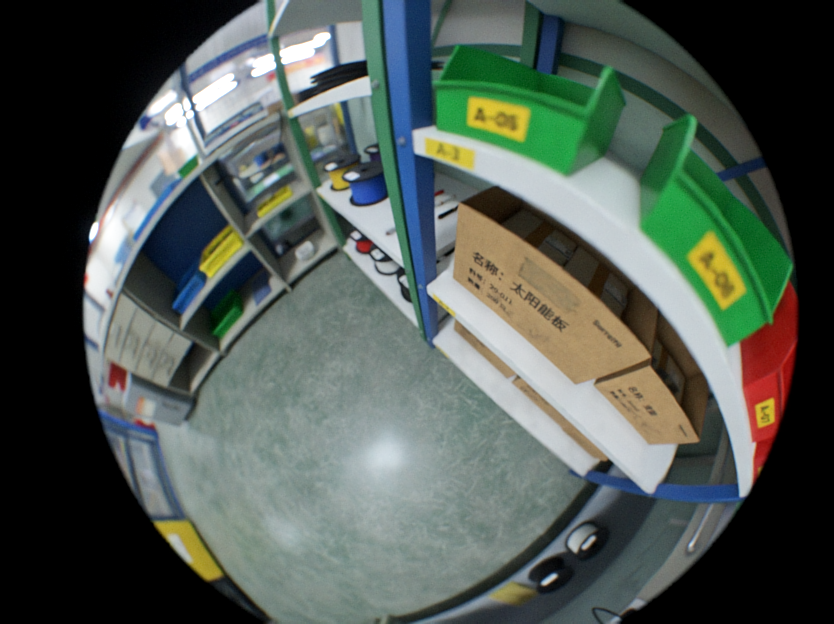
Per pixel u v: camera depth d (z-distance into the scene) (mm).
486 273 357
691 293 72
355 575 320
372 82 128
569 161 108
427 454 674
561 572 200
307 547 367
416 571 376
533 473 615
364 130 783
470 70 117
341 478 601
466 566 393
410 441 699
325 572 291
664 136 77
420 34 68
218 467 462
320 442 669
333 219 853
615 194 121
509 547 437
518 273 295
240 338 876
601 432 292
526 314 343
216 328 723
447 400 779
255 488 479
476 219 285
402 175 240
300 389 774
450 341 772
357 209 574
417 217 288
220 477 431
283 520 425
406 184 249
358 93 160
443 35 207
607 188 124
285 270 1009
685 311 78
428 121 171
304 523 447
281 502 480
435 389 800
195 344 748
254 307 890
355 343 889
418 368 841
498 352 395
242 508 376
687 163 81
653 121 117
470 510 552
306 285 1046
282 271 1007
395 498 577
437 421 739
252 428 645
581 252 391
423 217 294
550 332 320
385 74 118
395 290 878
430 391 796
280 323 930
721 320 52
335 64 413
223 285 827
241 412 673
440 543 469
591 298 214
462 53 93
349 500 553
